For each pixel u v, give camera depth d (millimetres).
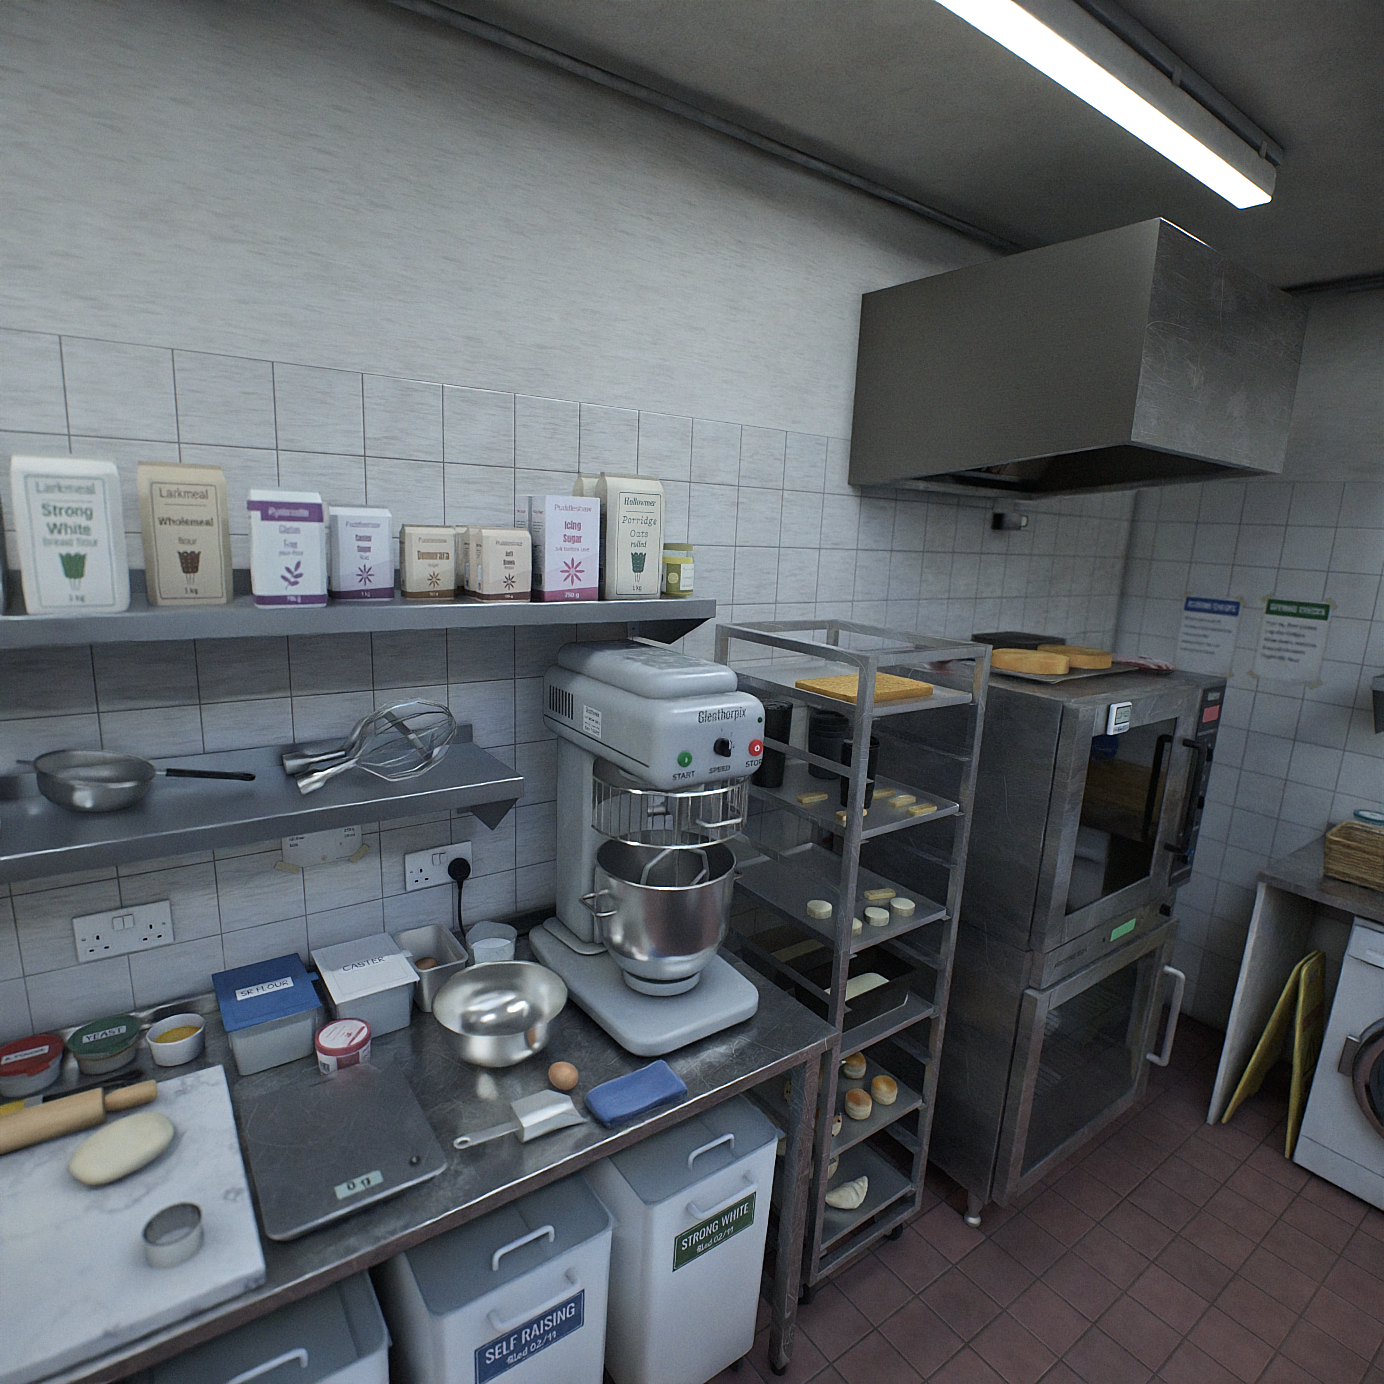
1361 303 2524
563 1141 1228
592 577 1494
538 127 1547
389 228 1429
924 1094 1980
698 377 1873
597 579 1501
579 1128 1257
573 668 1586
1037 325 1729
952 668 2147
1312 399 2660
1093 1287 1974
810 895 1941
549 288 1624
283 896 1548
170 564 1168
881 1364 1769
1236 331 1777
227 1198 1054
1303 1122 2356
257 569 1172
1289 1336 1850
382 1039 1447
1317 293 2578
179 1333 901
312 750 1521
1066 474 2559
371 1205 1084
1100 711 1810
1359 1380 1745
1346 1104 2262
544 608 1432
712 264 1836
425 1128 1200
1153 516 3122
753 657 2143
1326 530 2663
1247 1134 2519
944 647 1672
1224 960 3042
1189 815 2116
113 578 1066
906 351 2020
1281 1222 2181
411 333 1487
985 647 1730
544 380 1656
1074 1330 1860
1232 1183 2318
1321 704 2719
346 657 1533
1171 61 1412
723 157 1798
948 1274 2001
